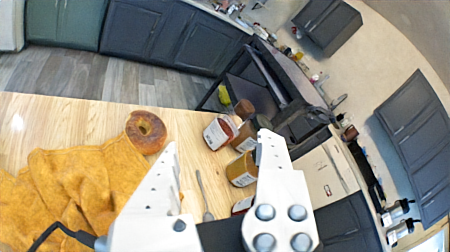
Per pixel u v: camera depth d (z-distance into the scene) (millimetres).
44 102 202
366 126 1618
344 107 1864
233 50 2051
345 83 1859
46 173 140
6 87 507
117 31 1270
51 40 924
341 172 1298
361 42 1652
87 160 214
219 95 2247
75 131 229
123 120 313
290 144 1203
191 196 306
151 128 319
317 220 1421
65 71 1053
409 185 1060
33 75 776
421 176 822
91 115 269
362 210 1084
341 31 1622
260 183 54
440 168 639
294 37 2474
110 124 288
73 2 817
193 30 1613
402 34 1167
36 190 122
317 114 849
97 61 1365
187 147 375
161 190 63
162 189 64
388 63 1385
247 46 1082
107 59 1467
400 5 817
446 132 629
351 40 1761
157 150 304
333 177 1368
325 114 919
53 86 908
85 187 169
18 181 97
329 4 1687
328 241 1270
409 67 1156
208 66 2140
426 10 482
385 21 1329
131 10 1171
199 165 364
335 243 1191
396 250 1521
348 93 1826
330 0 1675
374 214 970
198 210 294
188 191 309
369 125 1591
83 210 150
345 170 1273
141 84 1582
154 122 329
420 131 906
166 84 1810
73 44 1134
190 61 1963
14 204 67
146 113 332
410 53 1120
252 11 2262
